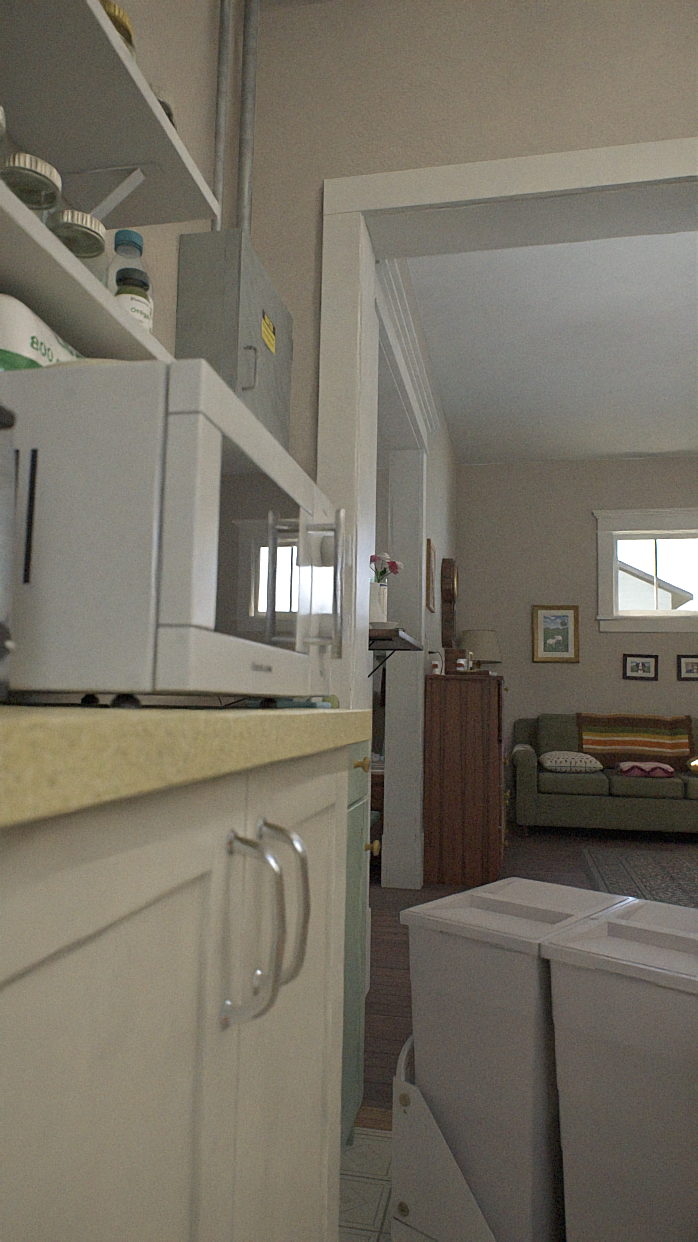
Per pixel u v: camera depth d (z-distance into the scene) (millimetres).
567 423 5689
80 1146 416
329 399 1831
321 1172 934
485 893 1442
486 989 1212
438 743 4100
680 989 1022
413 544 4082
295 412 1866
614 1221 1071
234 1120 622
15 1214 362
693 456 6349
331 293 1857
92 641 605
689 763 5580
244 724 554
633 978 1067
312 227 1906
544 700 6386
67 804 335
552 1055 1202
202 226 1641
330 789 947
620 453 6335
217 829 586
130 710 537
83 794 347
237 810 629
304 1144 860
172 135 1013
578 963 1111
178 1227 537
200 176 1103
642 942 1232
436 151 1862
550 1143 1197
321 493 984
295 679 866
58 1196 396
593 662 6340
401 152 1880
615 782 5402
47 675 610
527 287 3853
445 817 4055
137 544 606
